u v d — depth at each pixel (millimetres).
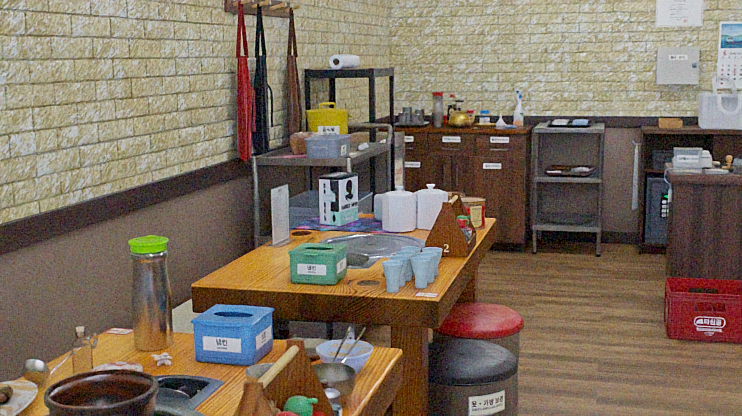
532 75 6414
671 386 3682
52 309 2708
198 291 2543
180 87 3465
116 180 3051
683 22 6092
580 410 3447
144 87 3200
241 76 3904
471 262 2903
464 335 3042
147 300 1950
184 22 3497
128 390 1552
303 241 3111
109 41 2969
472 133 6558
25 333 2585
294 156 4013
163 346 1978
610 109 6318
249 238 4176
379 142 4831
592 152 6393
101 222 2954
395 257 2508
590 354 4085
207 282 2562
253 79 4165
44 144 2646
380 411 1779
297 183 4793
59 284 2739
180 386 1795
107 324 3009
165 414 1610
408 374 2494
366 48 6044
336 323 2456
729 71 6067
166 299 1972
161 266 1961
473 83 6532
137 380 1541
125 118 3095
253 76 4164
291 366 1481
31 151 2588
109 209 2962
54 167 2697
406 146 6240
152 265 1947
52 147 2684
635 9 6163
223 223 3889
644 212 6287
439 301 2372
